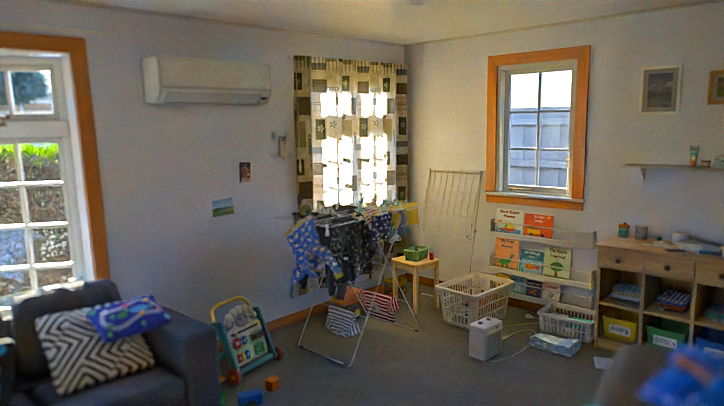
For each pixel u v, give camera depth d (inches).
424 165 210.95
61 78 128.29
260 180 166.27
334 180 185.35
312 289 184.46
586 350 155.89
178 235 148.12
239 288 164.36
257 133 163.87
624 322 152.28
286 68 169.58
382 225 151.26
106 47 130.17
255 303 169.28
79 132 126.96
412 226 219.16
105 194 133.08
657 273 143.07
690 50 146.26
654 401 61.40
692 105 147.58
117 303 115.15
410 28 171.48
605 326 156.18
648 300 150.81
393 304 166.09
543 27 171.96
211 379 114.62
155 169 141.66
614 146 162.38
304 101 170.57
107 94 131.28
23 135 128.41
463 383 138.17
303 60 168.39
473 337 151.30
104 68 130.26
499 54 183.44
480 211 196.62
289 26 162.53
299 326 178.60
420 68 206.13
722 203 145.97
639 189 159.31
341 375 143.94
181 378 112.26
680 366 60.76
